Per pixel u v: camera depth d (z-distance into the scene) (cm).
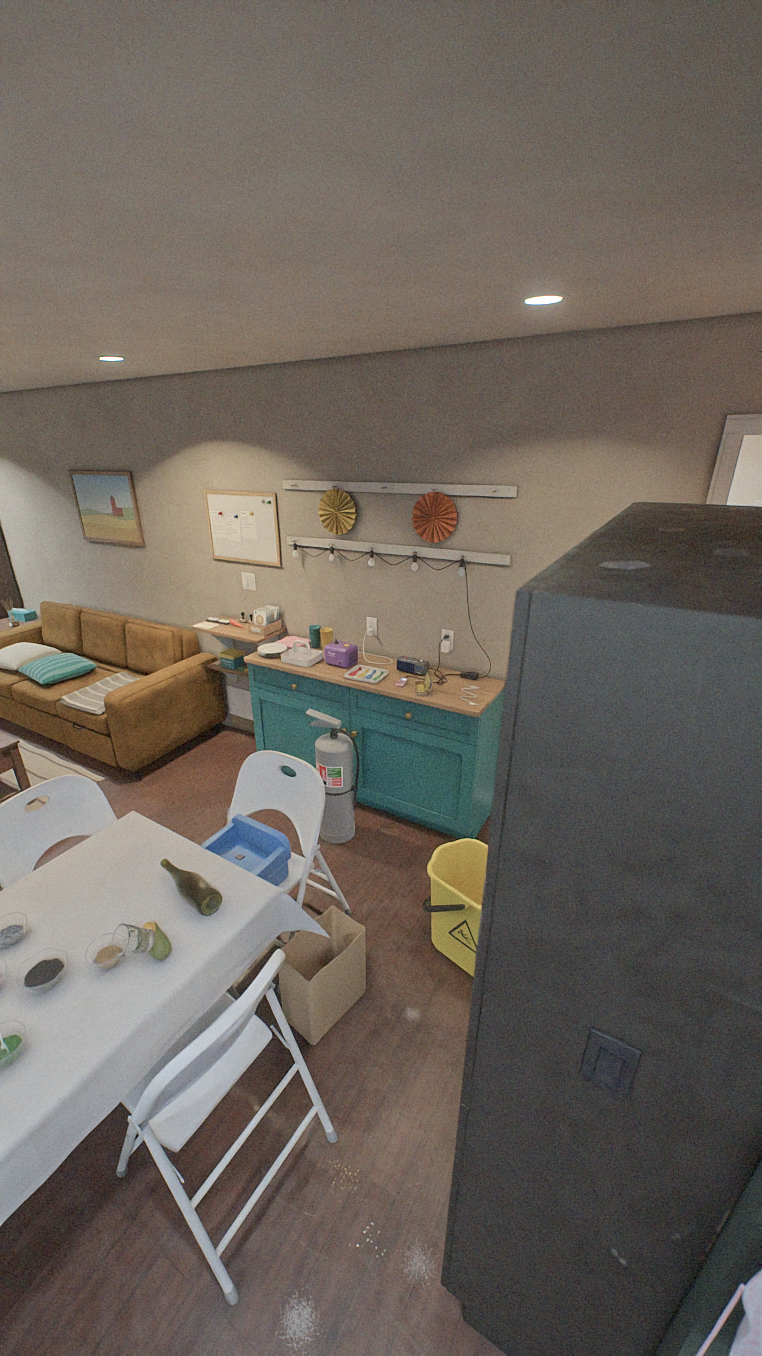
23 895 177.9
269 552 350.8
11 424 443.3
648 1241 93.5
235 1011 129.8
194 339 225.1
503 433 253.4
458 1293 137.4
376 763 314.8
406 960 239.0
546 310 185.1
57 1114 122.7
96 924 166.6
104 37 56.4
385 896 272.6
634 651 59.7
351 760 292.7
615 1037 80.9
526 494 257.9
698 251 127.3
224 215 101.6
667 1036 76.0
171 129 73.2
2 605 522.8
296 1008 204.8
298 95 66.5
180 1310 144.0
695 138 78.1
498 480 262.2
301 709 329.5
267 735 355.9
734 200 99.5
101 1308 144.6
